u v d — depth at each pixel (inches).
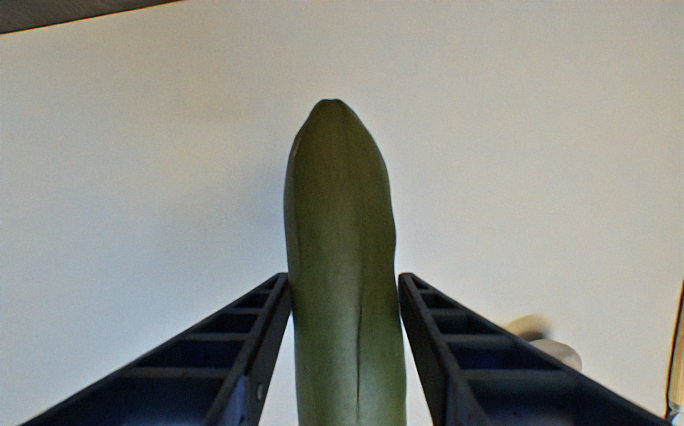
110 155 9.46
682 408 13.29
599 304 12.86
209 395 2.74
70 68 9.13
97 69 9.25
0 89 8.88
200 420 2.78
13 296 9.29
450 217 11.47
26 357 9.46
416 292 4.30
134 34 9.34
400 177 11.05
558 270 12.41
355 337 4.02
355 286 3.98
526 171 11.87
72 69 9.14
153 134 9.62
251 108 10.05
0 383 9.40
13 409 9.50
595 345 12.97
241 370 2.78
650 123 12.66
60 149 9.23
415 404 11.77
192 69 9.68
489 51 11.28
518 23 11.39
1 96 8.89
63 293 9.51
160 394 2.75
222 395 2.49
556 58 11.74
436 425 2.94
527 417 2.71
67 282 9.51
